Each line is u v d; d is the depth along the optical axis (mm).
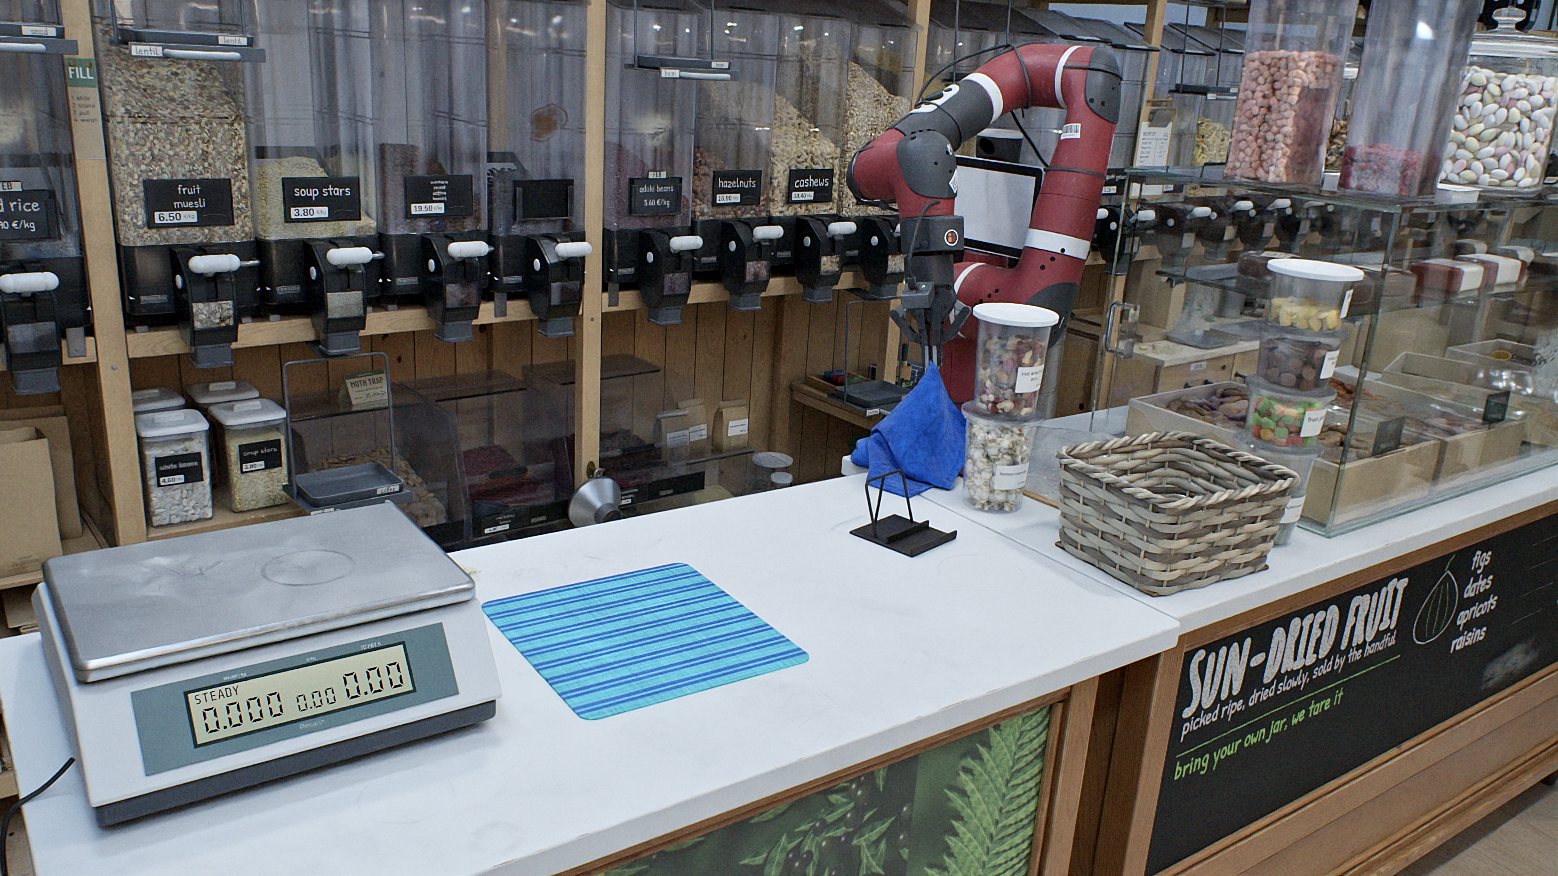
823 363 3652
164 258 1984
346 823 971
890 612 1397
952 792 1344
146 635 968
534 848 956
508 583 1407
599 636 1294
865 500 1739
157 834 944
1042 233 2013
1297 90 1680
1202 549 1486
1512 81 1741
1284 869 1971
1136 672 1571
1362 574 1806
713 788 1048
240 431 2286
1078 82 1980
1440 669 2112
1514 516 2079
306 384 2683
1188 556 1482
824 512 1684
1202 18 5406
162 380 2493
